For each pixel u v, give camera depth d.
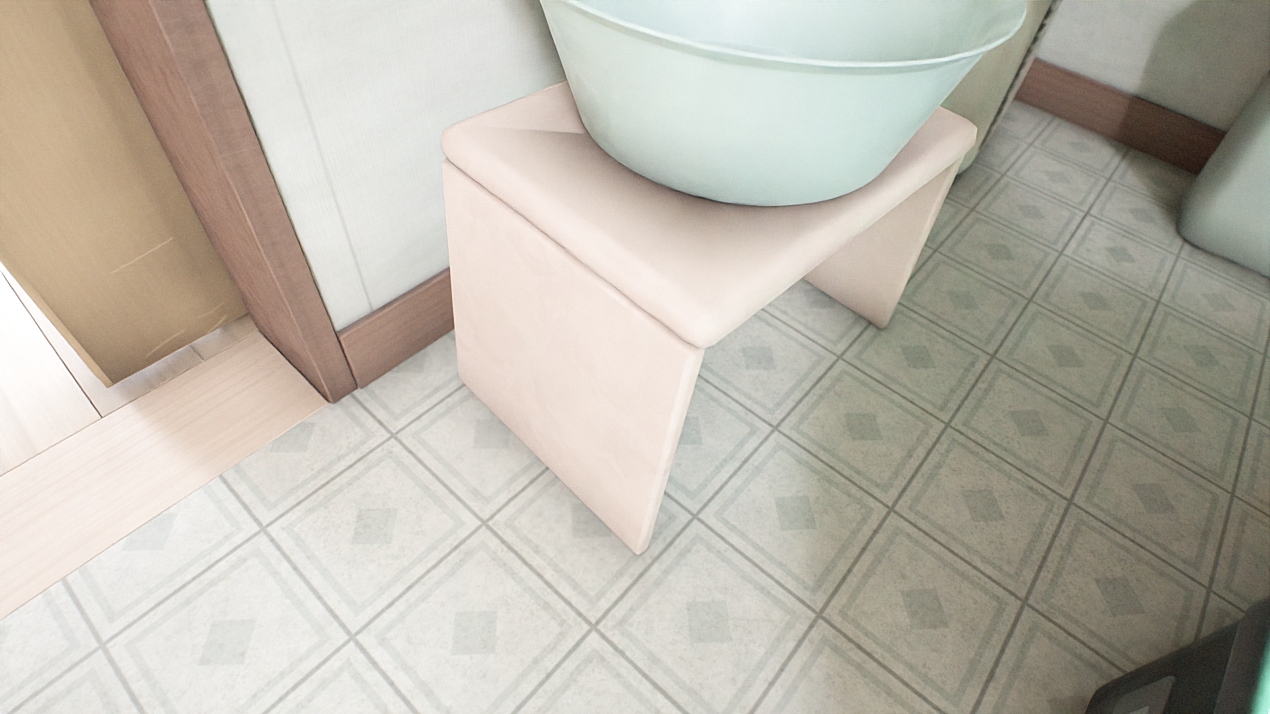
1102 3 0.789
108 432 0.458
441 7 0.384
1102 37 0.808
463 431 0.483
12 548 0.398
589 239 0.316
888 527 0.458
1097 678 0.401
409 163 0.428
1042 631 0.418
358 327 0.462
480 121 0.372
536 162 0.350
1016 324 0.606
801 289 0.613
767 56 0.243
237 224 0.380
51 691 0.350
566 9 0.280
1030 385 0.557
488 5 0.408
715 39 0.451
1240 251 0.685
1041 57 0.864
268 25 0.316
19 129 0.352
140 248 0.438
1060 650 0.411
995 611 0.424
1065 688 0.395
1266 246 0.667
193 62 0.296
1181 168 0.822
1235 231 0.677
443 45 0.399
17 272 0.388
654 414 0.340
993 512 0.473
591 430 0.395
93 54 0.361
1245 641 0.257
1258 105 0.632
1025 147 0.824
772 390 0.531
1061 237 0.702
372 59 0.368
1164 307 0.640
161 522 0.419
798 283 0.618
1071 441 0.521
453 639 0.387
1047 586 0.438
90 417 0.464
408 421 0.484
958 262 0.659
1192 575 0.451
